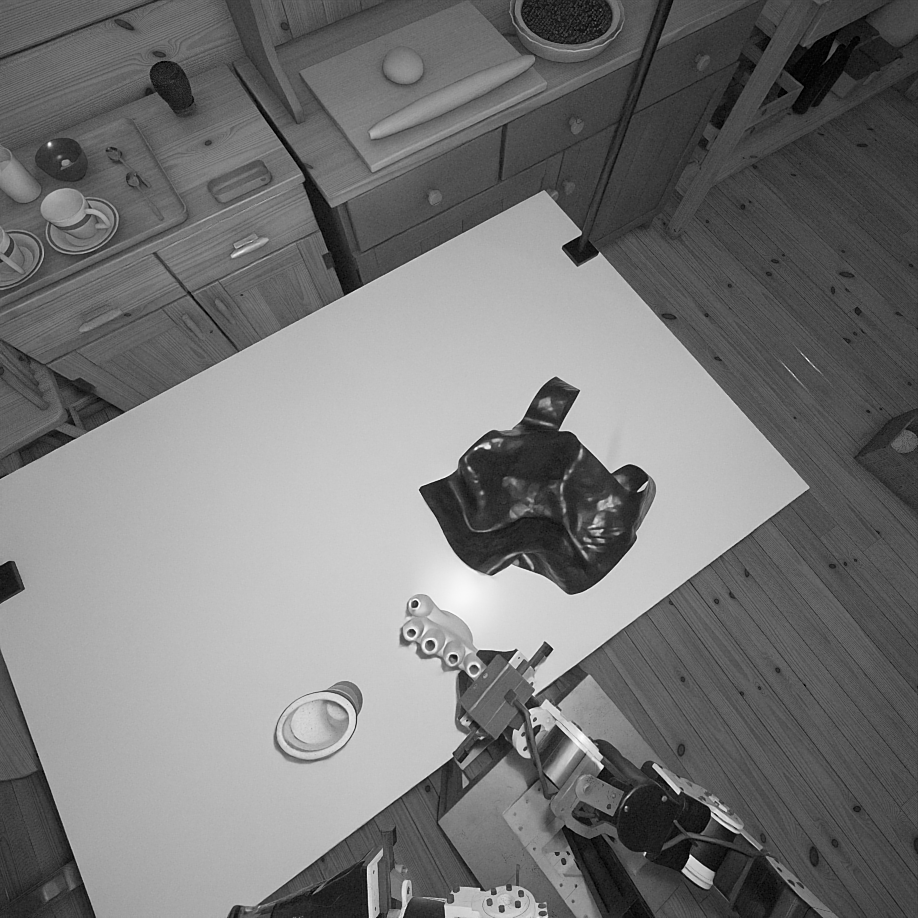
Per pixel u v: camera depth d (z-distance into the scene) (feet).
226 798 2.464
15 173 3.011
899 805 4.660
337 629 2.712
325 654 2.673
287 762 2.515
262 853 2.396
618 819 1.533
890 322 6.276
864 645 5.091
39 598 2.744
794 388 5.977
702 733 4.827
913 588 5.272
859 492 5.589
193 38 3.419
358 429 3.071
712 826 1.737
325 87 3.459
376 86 3.468
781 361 6.087
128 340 3.640
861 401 5.935
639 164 5.118
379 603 2.757
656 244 6.604
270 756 2.522
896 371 6.064
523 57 3.407
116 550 2.828
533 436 2.832
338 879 1.523
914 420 5.633
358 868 1.506
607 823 1.584
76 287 3.067
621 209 5.708
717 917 4.382
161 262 3.292
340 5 3.672
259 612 2.735
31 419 3.787
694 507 2.944
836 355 6.123
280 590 2.772
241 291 3.861
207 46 3.502
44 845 4.487
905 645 5.095
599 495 2.825
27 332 3.144
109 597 2.750
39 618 2.712
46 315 3.121
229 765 2.508
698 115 4.979
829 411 5.890
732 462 3.033
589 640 2.710
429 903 1.460
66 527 2.865
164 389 4.306
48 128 3.380
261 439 3.043
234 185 3.247
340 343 3.253
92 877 2.359
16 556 2.812
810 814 4.630
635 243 6.604
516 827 3.230
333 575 2.800
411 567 2.819
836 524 5.472
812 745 4.805
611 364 3.229
